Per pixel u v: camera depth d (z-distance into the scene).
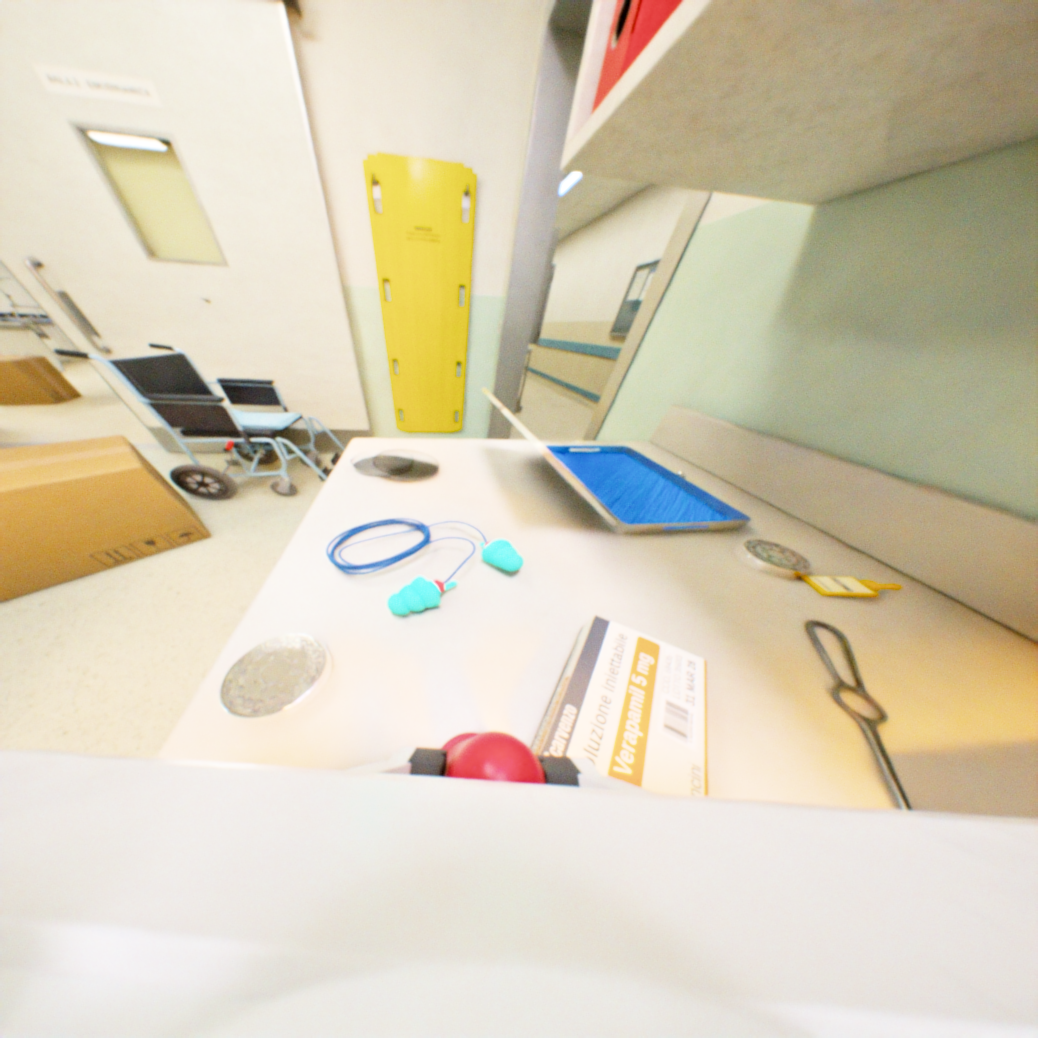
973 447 0.246
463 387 2.065
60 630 0.962
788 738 0.154
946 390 0.258
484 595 0.225
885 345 0.291
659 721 0.135
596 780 0.069
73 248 1.344
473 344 1.888
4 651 0.896
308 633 0.191
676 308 0.530
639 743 0.127
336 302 1.595
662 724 0.134
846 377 0.319
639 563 0.267
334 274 1.506
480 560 0.259
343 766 0.135
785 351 0.372
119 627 0.982
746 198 0.410
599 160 0.276
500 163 1.324
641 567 0.262
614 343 3.610
